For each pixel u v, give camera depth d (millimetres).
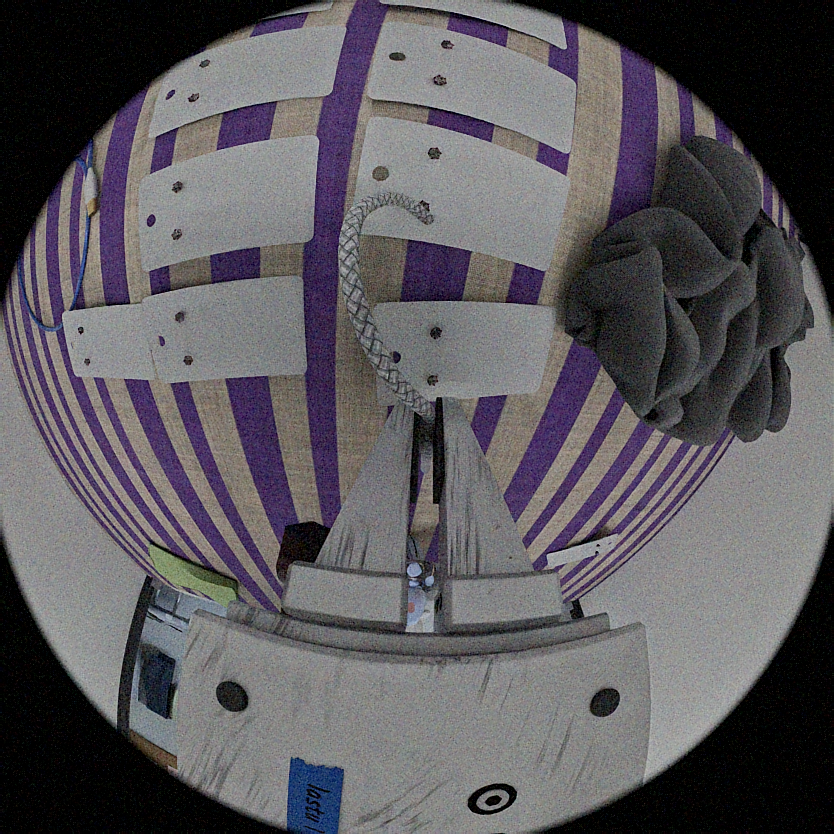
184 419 150
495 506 67
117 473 178
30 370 92
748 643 88
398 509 66
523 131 71
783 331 55
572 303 109
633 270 75
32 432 124
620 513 258
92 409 134
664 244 76
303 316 122
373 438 168
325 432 164
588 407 165
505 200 92
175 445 162
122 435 152
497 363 138
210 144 63
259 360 129
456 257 111
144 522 228
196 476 182
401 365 129
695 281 71
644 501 253
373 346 60
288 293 113
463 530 62
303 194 88
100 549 243
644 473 219
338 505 205
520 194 90
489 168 82
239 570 284
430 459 113
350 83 57
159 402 140
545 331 132
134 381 128
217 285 101
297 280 111
